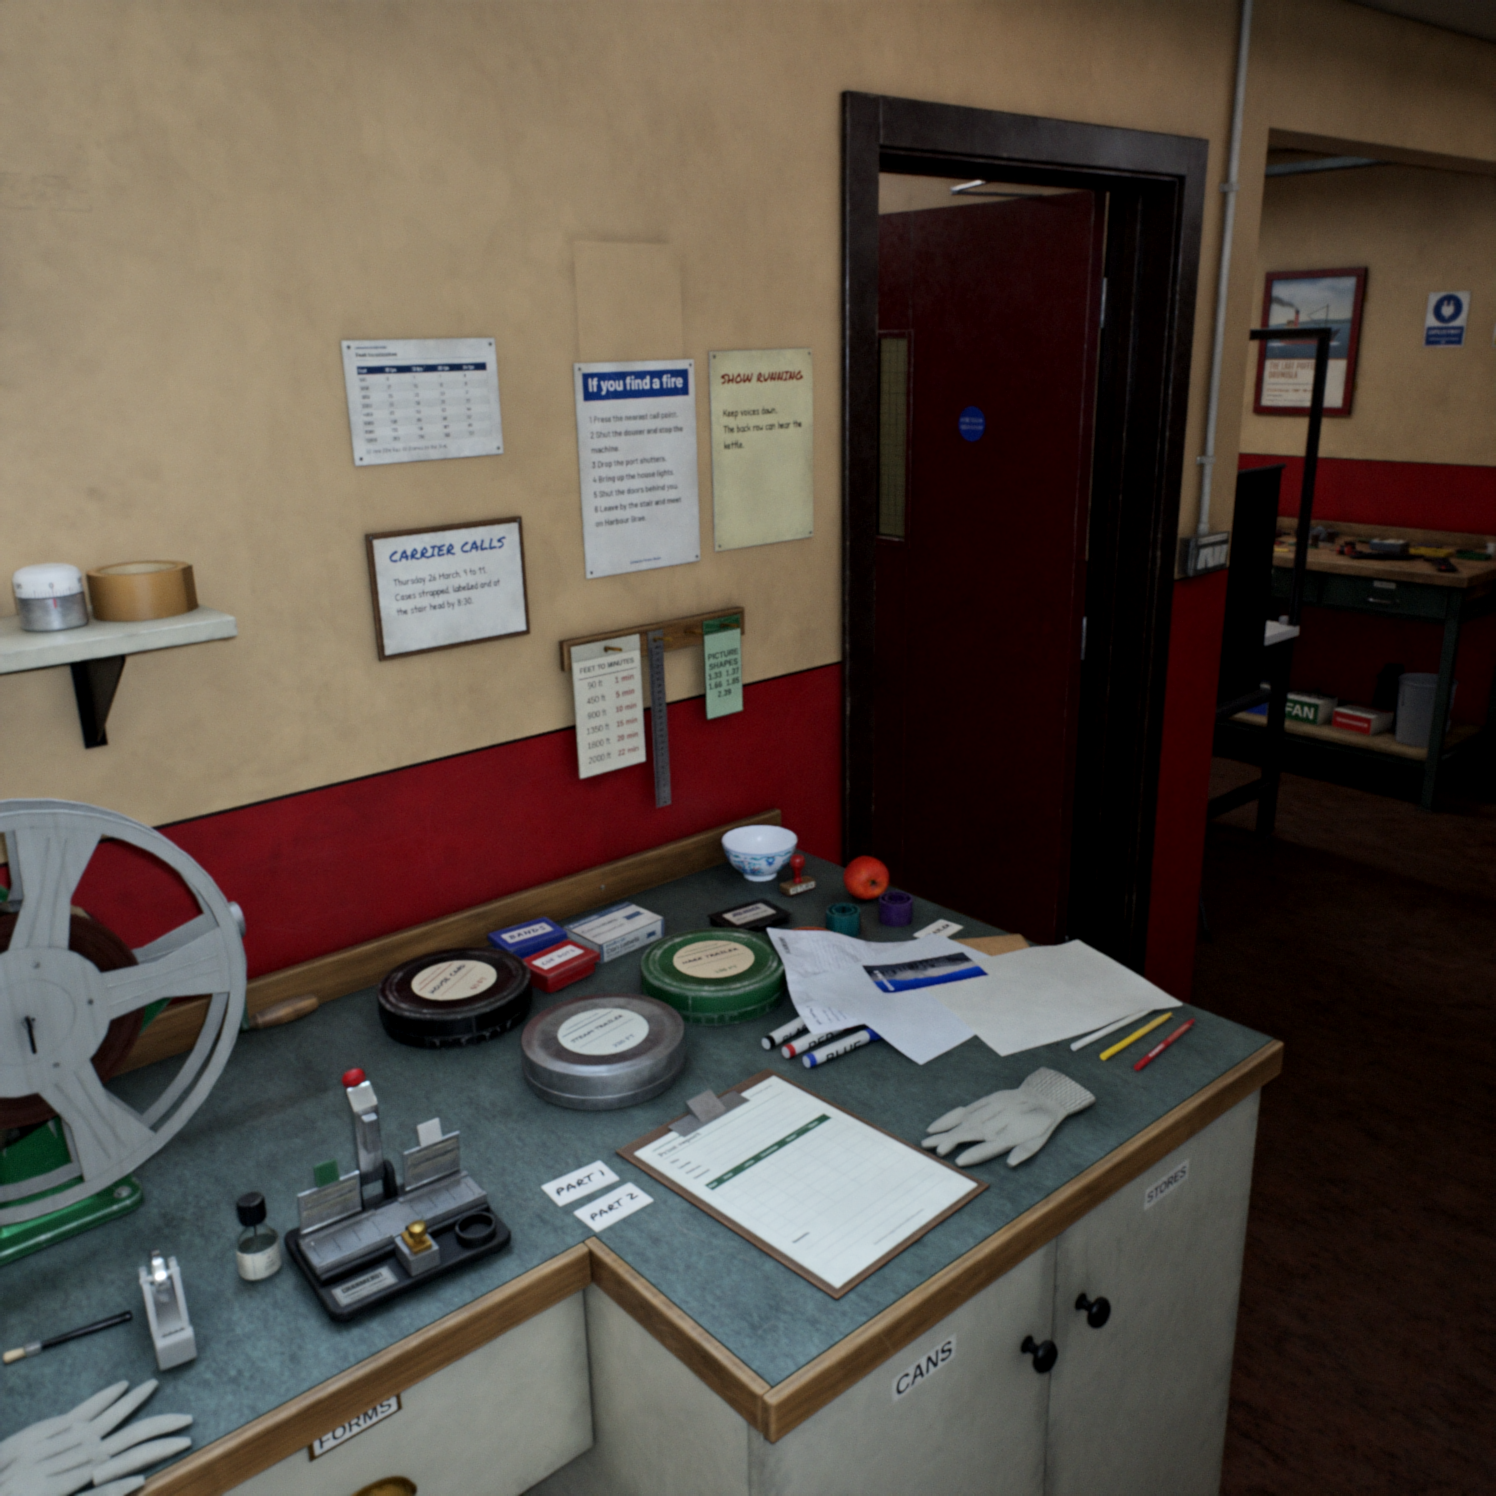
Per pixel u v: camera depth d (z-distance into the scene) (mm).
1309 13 2789
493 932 1857
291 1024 1681
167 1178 1378
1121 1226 1458
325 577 1629
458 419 1697
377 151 1560
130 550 1473
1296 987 3579
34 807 1158
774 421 2050
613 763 1961
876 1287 1198
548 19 1667
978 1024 1638
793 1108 1467
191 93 1417
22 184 1334
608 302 1811
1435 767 4780
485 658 1803
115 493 1451
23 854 1122
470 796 1834
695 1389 1171
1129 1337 1530
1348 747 5018
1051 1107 1447
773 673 2169
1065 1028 1628
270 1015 1450
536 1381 1278
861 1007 1656
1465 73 3300
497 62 1634
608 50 1731
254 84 1456
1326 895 4146
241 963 1272
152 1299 1147
